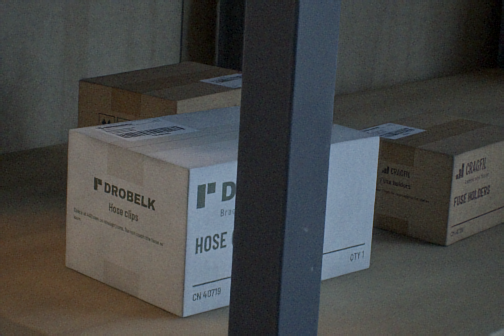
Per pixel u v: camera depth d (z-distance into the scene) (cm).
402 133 129.2
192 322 102.8
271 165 82.8
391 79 196.7
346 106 178.8
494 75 205.6
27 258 114.6
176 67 143.1
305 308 86.0
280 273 83.7
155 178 103.6
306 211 84.2
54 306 104.4
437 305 109.3
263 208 83.7
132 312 104.1
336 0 82.2
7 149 149.5
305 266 85.2
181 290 103.1
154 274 105.1
